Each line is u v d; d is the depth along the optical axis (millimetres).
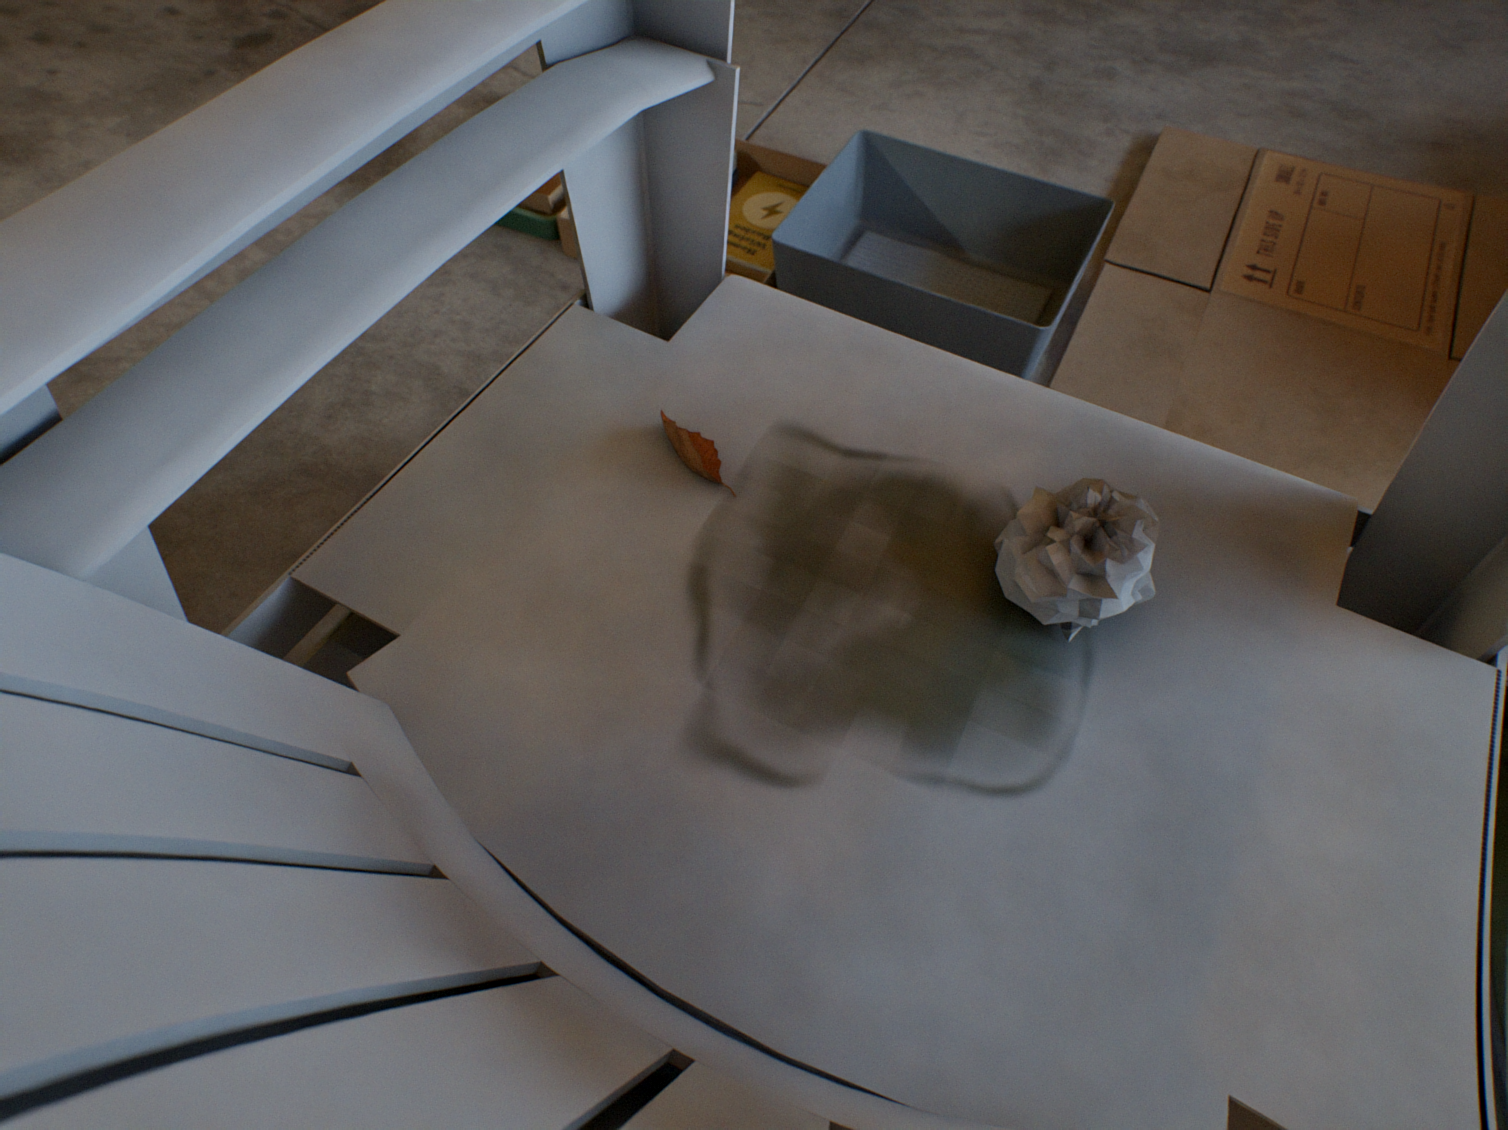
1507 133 1615
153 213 304
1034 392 595
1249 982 393
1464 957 402
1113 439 571
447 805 418
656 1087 345
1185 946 401
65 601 292
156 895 206
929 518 532
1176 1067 375
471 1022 242
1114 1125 357
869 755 448
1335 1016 387
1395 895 415
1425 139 1613
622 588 503
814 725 457
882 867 418
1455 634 539
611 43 539
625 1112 306
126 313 290
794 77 1720
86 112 1600
